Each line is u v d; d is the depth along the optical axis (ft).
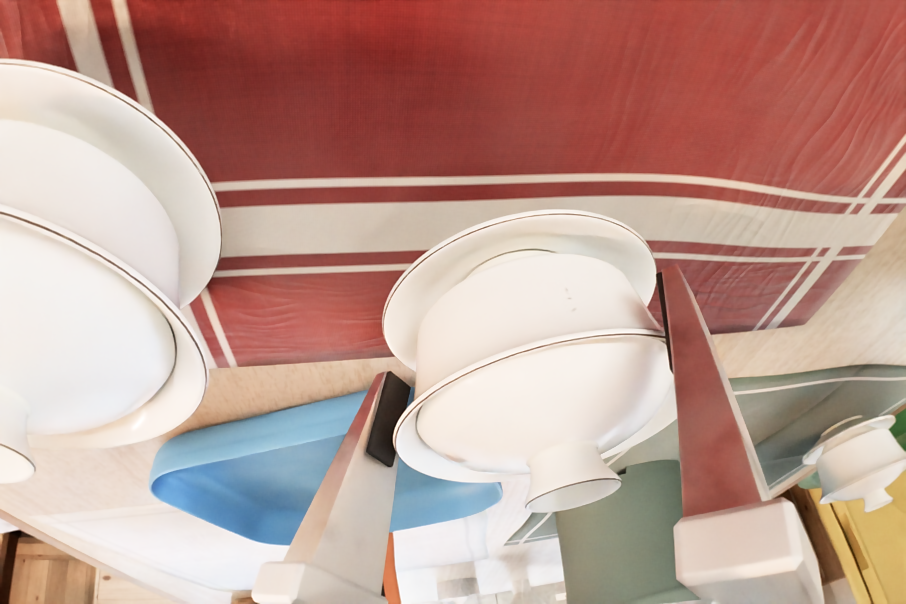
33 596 8.656
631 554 1.228
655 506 1.286
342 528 0.499
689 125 0.517
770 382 1.096
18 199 0.274
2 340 0.288
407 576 2.175
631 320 0.474
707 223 0.643
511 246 0.584
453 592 2.357
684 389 0.354
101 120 0.372
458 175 0.535
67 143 0.335
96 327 0.320
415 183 0.535
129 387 0.375
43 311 0.292
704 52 0.449
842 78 0.481
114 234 0.327
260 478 1.072
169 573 1.734
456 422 0.500
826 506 5.909
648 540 1.233
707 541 0.259
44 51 0.356
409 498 1.254
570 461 0.497
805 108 0.510
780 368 1.050
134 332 0.346
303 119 0.457
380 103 0.457
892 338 1.047
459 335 0.505
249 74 0.413
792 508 0.244
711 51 0.448
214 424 0.878
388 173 0.520
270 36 0.391
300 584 0.437
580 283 0.503
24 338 0.294
